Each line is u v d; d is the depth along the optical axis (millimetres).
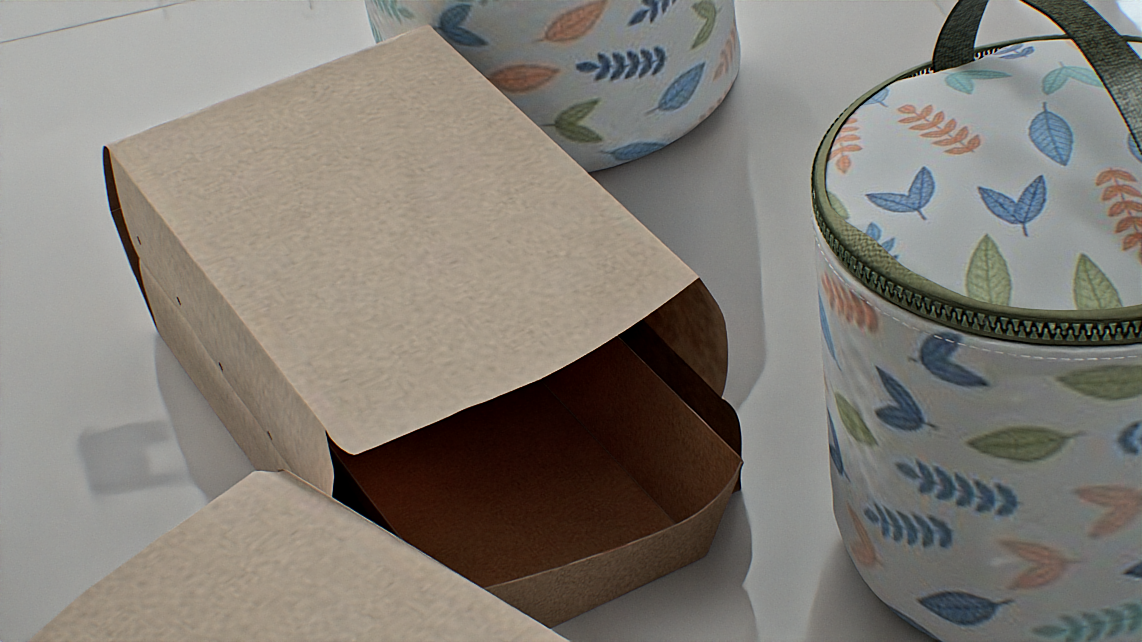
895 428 731
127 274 1021
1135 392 686
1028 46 786
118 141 938
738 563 831
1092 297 678
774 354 923
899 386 720
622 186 1029
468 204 874
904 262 702
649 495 864
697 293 834
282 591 718
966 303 685
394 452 901
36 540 886
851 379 745
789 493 857
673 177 1030
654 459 856
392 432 777
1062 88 751
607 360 875
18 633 846
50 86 1161
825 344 768
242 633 706
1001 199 709
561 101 1005
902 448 733
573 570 793
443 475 887
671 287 822
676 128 1032
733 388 909
